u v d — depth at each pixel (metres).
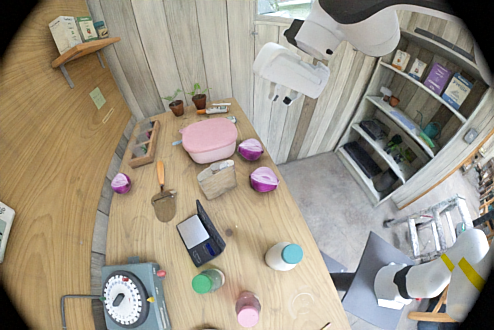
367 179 1.291
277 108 0.988
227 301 0.242
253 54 0.643
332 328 0.179
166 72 0.589
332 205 1.268
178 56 0.547
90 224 0.269
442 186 1.228
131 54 0.446
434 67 0.350
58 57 0.131
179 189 0.418
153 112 0.734
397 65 0.639
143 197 0.400
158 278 0.251
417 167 0.876
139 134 0.540
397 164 0.936
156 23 0.383
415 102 0.734
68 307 0.093
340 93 0.996
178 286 0.257
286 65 0.235
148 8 0.314
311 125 1.230
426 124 0.691
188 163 0.480
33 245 0.085
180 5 0.354
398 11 0.345
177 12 0.377
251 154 0.433
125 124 0.571
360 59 0.742
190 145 0.416
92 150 0.337
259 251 0.312
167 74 0.599
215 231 0.269
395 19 0.068
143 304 0.182
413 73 0.553
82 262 0.193
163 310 0.204
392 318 0.210
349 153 1.494
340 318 0.191
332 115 1.192
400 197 1.118
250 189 0.415
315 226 1.158
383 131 1.148
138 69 0.517
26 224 0.084
